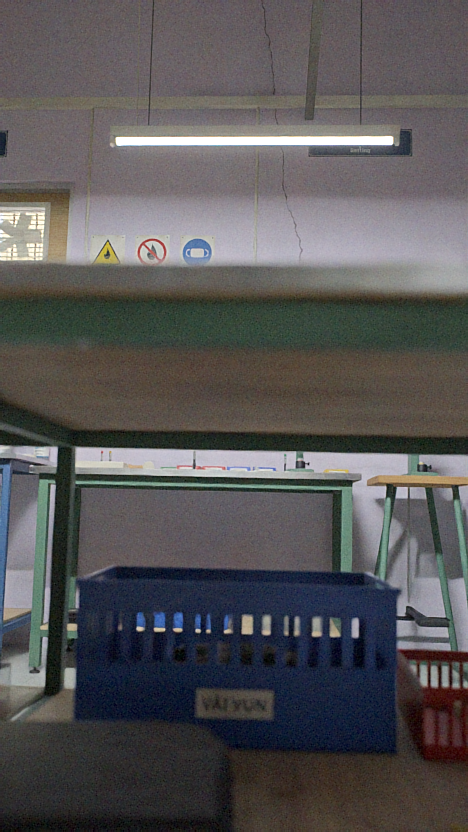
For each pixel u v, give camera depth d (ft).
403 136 12.360
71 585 11.537
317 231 12.255
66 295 2.362
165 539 11.799
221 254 12.297
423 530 11.599
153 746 3.304
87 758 3.135
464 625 11.399
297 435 6.234
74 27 12.918
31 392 4.329
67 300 2.372
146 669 4.735
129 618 4.774
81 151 12.643
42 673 9.858
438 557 11.078
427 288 2.204
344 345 2.347
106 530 11.867
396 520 11.639
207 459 11.912
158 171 12.526
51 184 12.707
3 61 12.916
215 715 4.692
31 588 11.823
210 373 3.605
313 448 6.208
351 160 12.365
